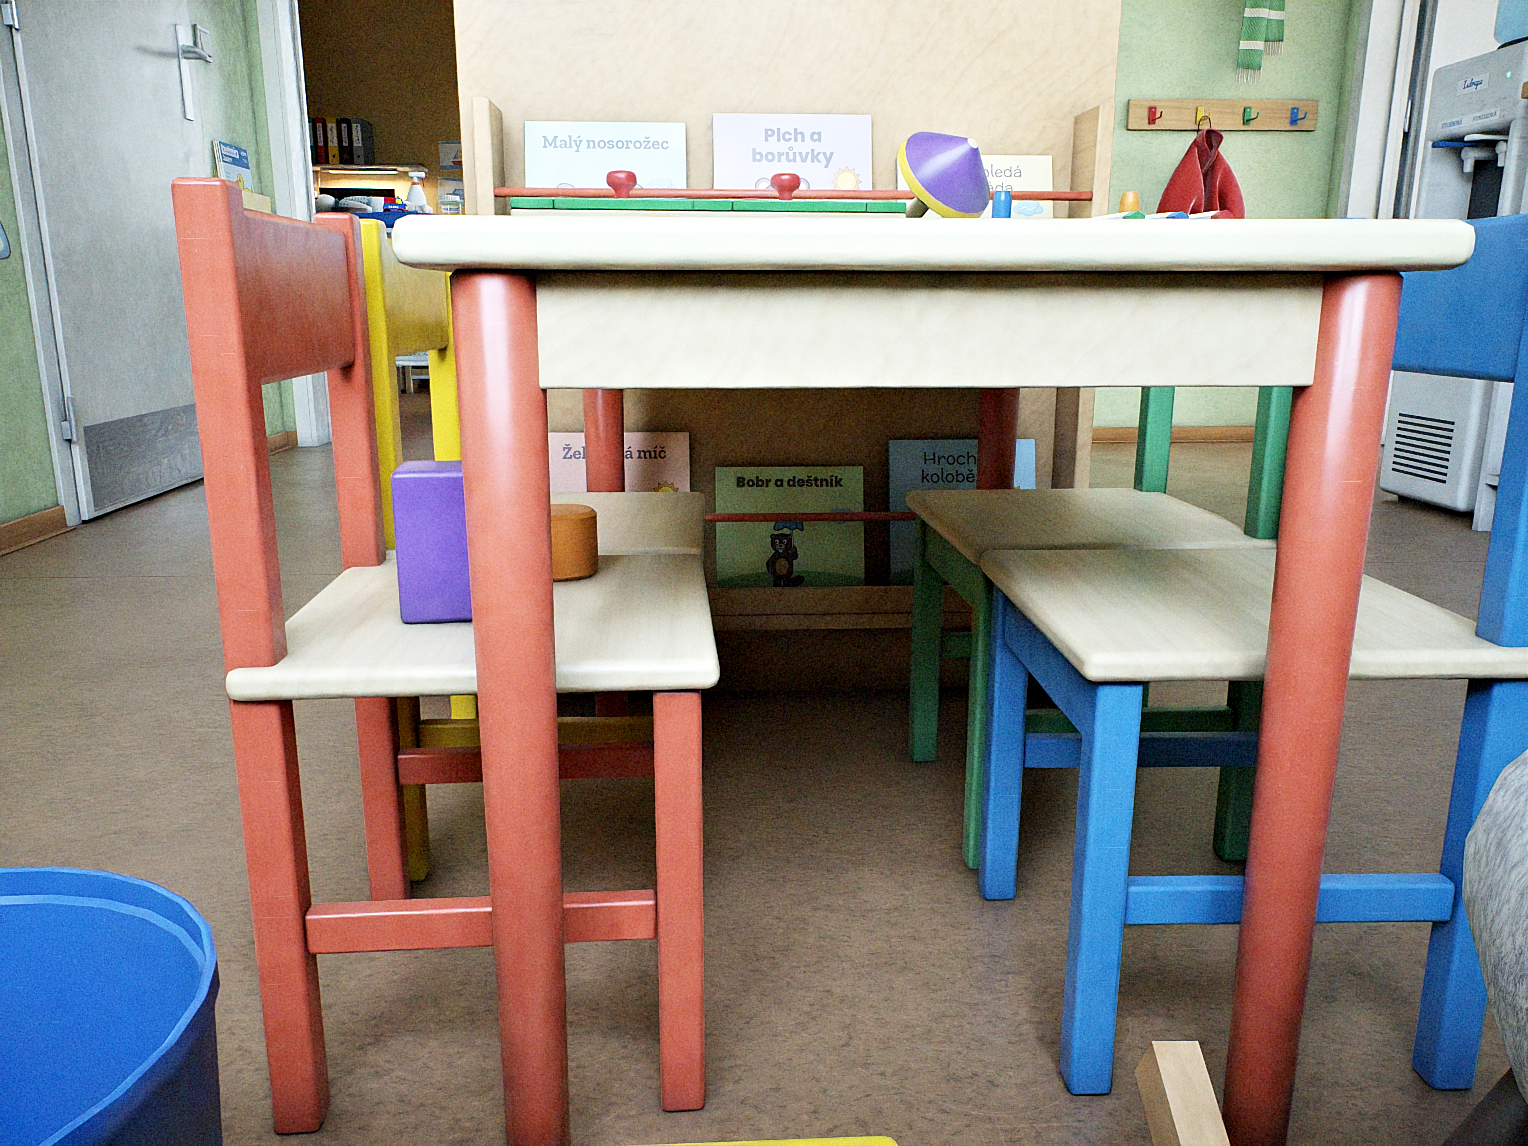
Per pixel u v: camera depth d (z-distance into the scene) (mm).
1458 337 677
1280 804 595
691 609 709
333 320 732
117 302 2570
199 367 560
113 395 2546
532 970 588
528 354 520
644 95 1240
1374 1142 659
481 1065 722
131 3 2658
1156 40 3568
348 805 1090
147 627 1676
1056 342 537
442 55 8554
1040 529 956
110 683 1434
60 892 429
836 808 1085
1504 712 644
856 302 528
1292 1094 642
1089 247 507
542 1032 598
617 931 654
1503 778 389
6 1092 440
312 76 8538
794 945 856
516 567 538
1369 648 633
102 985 431
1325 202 3711
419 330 958
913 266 510
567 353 526
